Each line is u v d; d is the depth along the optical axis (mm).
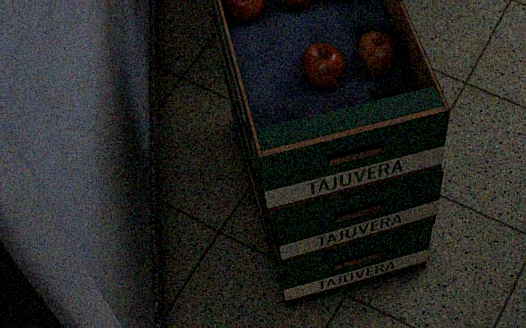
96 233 1228
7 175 839
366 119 1309
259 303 1723
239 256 1783
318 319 1709
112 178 1401
